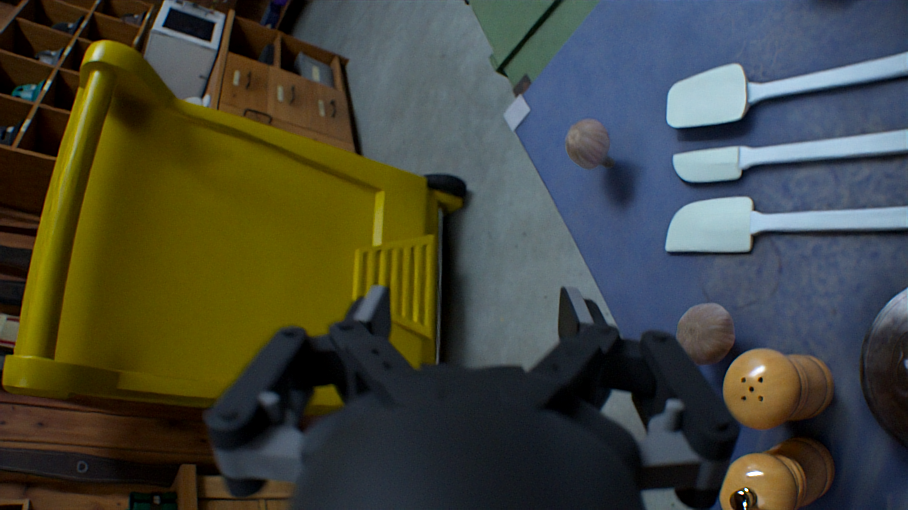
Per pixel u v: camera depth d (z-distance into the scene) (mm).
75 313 956
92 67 967
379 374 130
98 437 1441
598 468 76
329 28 3761
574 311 181
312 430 117
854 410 311
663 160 496
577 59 622
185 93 2556
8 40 1802
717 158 431
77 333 950
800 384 263
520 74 872
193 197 1192
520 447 73
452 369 145
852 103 343
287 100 2461
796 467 270
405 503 62
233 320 1201
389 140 2437
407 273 1522
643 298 491
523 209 1574
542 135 654
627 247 518
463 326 1716
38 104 1653
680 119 467
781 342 370
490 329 1602
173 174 1166
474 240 1750
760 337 386
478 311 1666
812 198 365
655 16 526
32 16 2009
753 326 393
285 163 1380
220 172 1251
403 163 2273
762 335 385
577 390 146
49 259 846
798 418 311
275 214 1332
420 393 118
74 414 1431
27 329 804
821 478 289
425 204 1653
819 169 362
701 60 471
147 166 1125
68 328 939
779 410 260
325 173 1459
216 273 1196
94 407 1490
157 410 1636
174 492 1149
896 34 319
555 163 626
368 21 3051
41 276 833
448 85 2079
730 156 420
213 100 2112
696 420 114
